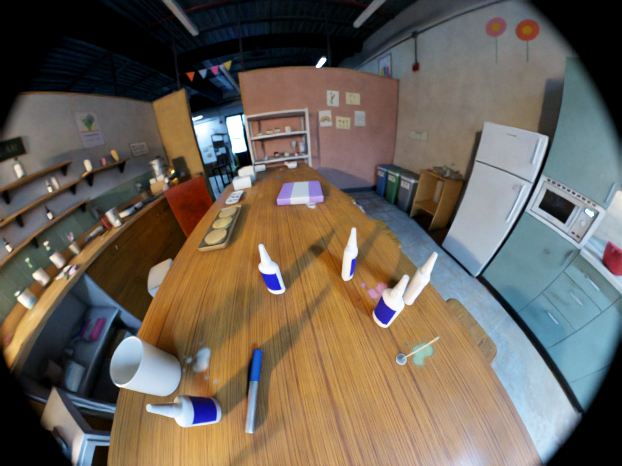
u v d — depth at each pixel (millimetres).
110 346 551
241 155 6156
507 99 560
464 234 1249
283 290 306
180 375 160
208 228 515
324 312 269
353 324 244
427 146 1949
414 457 65
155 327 226
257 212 624
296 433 115
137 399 104
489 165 843
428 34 852
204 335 230
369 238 434
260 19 1043
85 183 619
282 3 960
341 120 2285
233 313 271
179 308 272
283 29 1703
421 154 2129
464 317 405
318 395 158
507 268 801
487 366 123
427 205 1990
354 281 320
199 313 267
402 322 232
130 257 851
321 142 2480
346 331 235
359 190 3207
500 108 684
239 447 93
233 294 309
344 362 194
